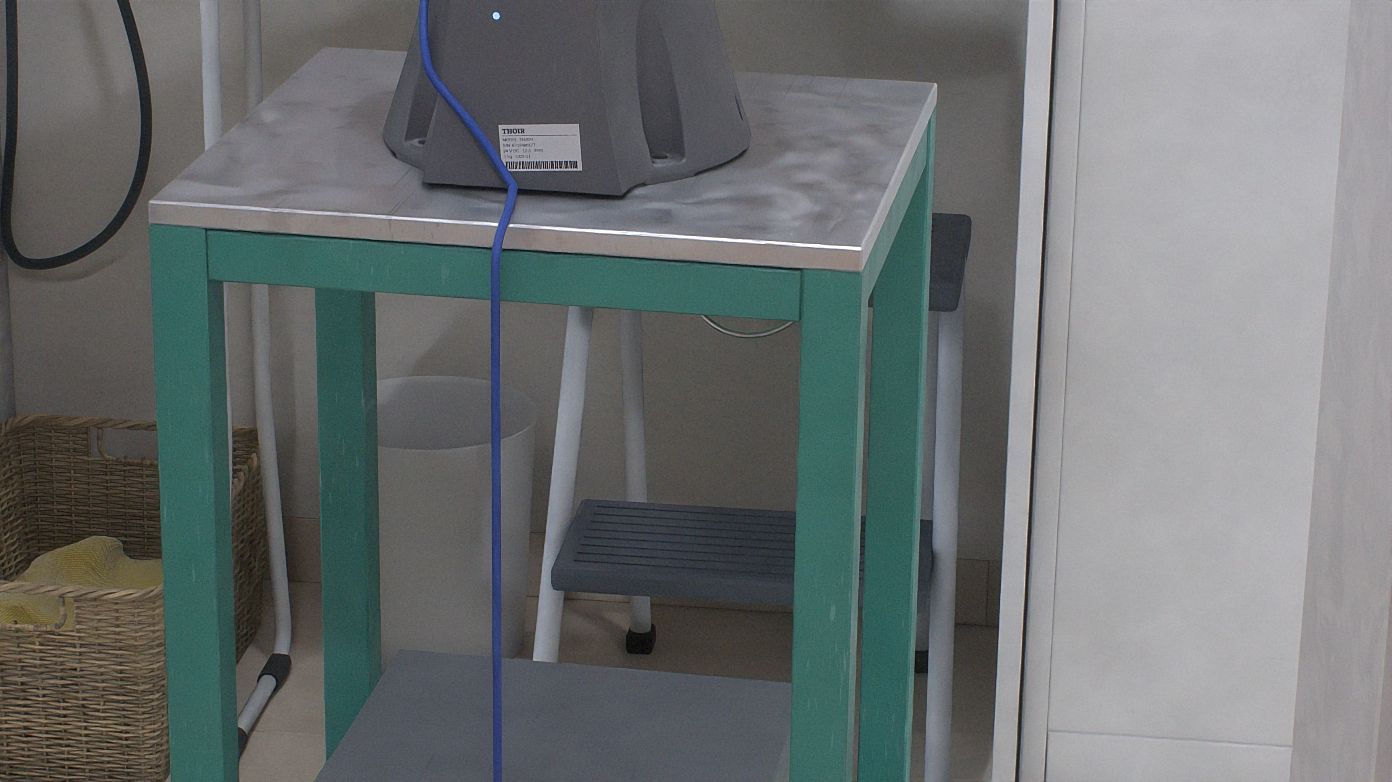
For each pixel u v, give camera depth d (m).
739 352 3.428
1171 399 2.775
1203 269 2.736
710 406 3.450
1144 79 2.692
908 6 3.292
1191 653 2.845
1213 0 2.665
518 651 3.400
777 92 2.457
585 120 2.190
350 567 2.656
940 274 2.982
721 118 2.282
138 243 3.471
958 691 3.343
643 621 3.400
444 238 2.165
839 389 2.152
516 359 3.460
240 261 2.196
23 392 3.540
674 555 3.000
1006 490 2.799
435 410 3.445
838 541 2.185
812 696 2.223
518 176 2.210
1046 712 2.876
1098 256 2.744
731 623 3.487
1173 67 2.686
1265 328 2.746
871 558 2.579
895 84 2.482
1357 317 1.198
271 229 2.183
